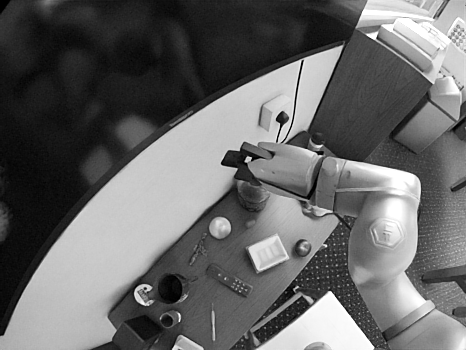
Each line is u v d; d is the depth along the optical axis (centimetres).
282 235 75.5
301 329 63.0
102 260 36.8
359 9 30.2
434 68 52.9
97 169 16.6
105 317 53.3
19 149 7.0
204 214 74.7
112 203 30.7
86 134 12.9
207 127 40.6
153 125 19.9
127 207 35.3
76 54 7.4
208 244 69.6
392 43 46.2
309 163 25.8
